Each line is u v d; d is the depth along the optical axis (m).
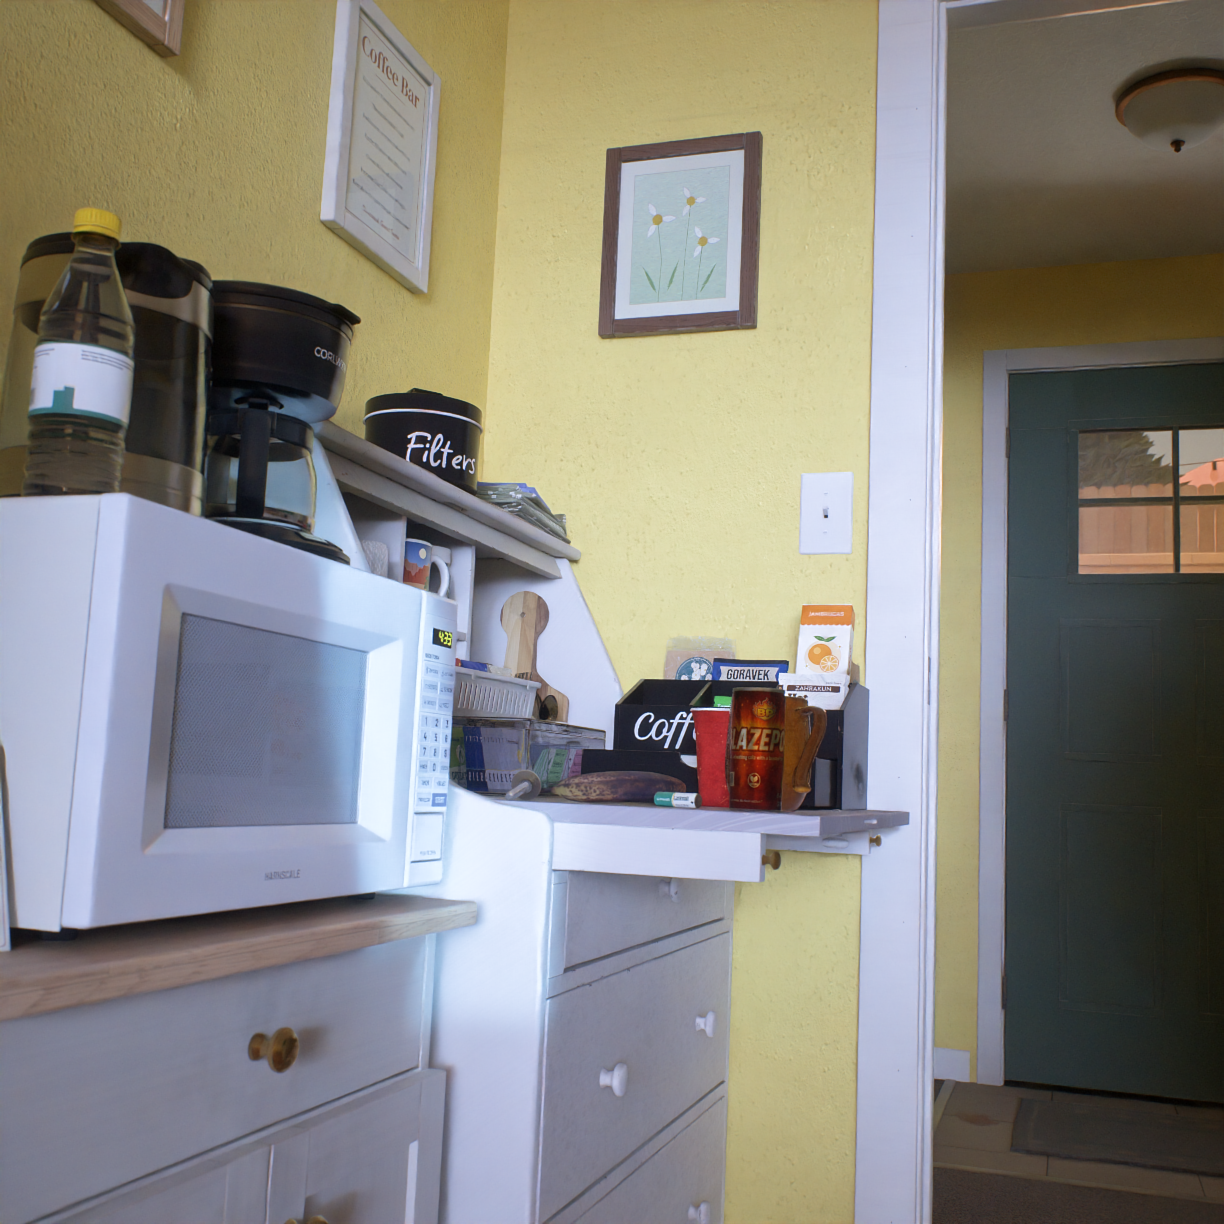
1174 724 3.699
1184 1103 3.566
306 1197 0.993
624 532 2.141
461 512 1.797
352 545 1.383
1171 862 3.655
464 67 2.168
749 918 1.996
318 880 1.037
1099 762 3.747
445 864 1.301
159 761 0.867
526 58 2.315
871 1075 1.895
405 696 1.172
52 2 1.293
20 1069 0.748
